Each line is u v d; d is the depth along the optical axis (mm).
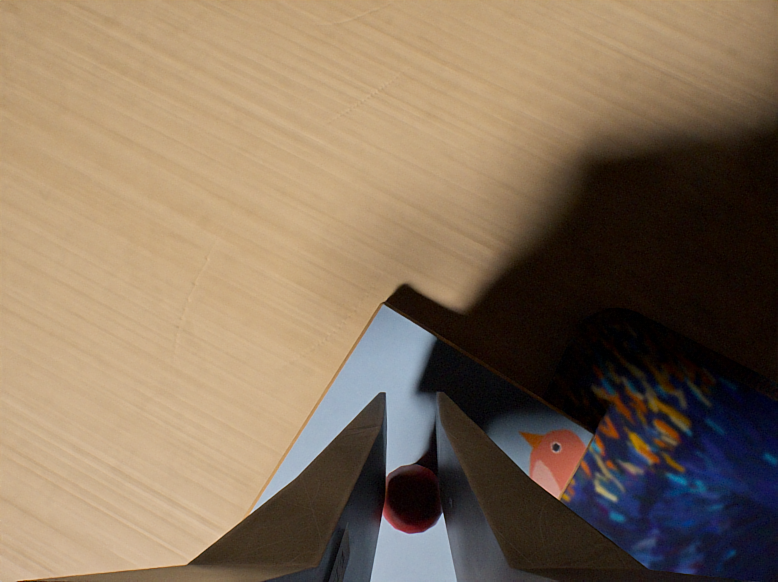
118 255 149
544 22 158
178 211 150
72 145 153
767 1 158
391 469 133
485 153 152
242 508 139
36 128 154
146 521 139
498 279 147
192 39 158
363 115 154
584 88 155
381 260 148
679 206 150
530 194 150
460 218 150
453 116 154
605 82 155
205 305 147
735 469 137
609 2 158
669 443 138
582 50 156
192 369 144
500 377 135
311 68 156
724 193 150
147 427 142
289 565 68
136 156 153
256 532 75
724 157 151
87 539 138
